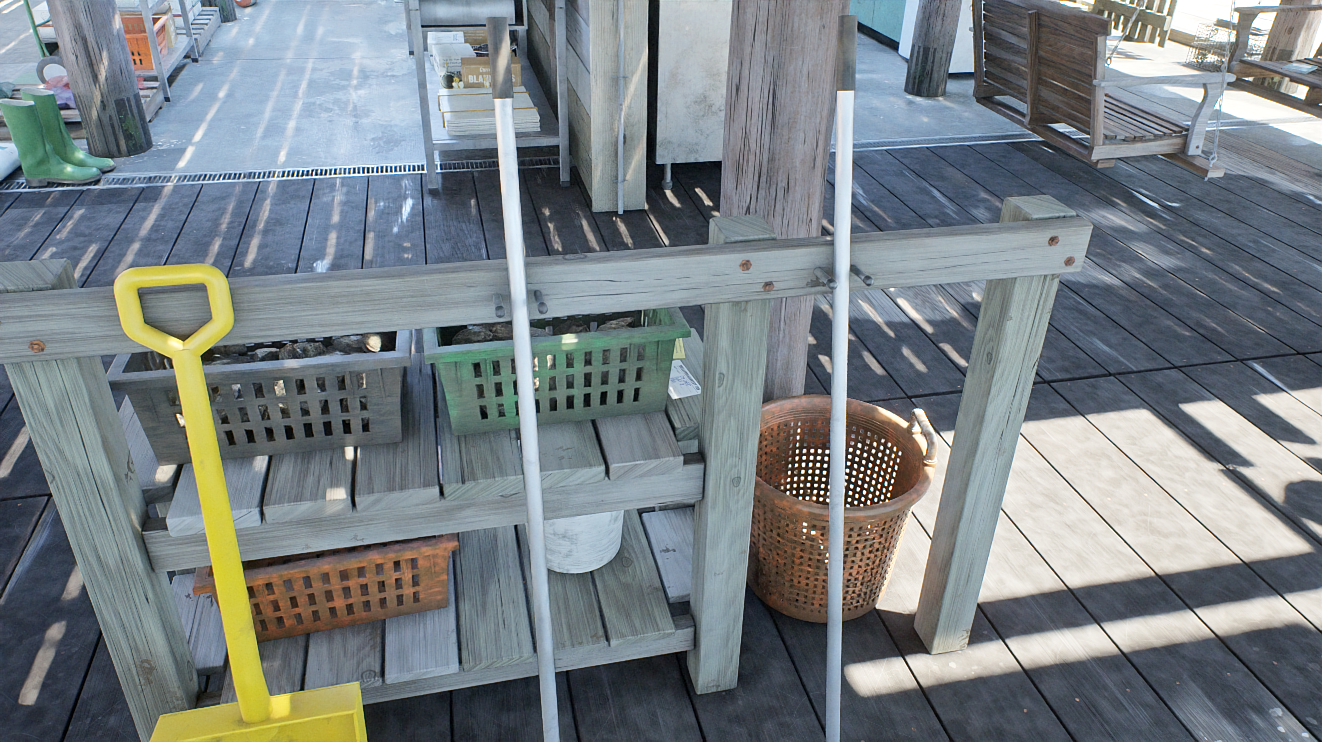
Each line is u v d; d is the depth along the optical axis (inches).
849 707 78.93
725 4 164.80
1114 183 189.43
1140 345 133.09
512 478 64.39
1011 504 102.25
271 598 70.90
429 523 65.79
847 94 55.94
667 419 70.84
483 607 76.61
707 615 75.09
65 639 83.23
